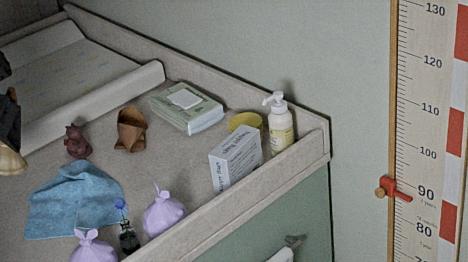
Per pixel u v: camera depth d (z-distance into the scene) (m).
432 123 1.364
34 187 1.565
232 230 1.443
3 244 1.423
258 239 1.542
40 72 1.935
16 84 1.891
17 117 1.327
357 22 1.393
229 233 1.440
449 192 1.421
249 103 1.700
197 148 1.645
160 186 1.541
